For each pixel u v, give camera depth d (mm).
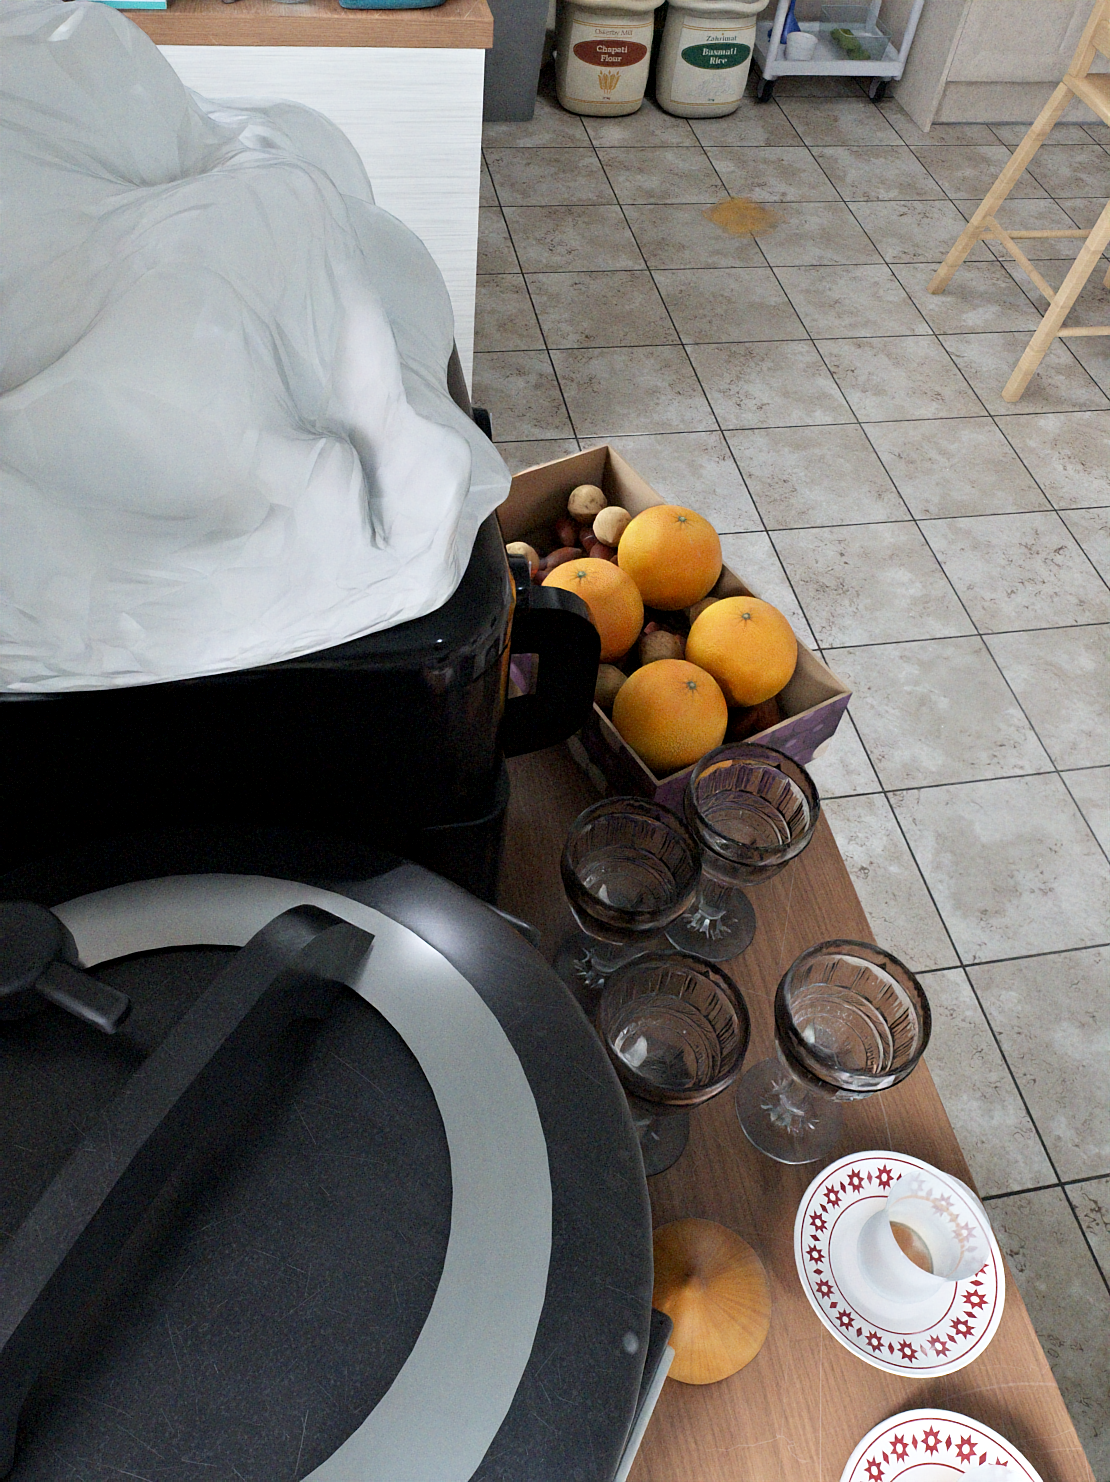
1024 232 2927
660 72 3493
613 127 3470
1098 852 1944
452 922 424
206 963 396
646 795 747
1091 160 3611
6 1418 287
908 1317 608
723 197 3257
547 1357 334
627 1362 344
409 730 484
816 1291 600
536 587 666
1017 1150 1611
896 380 2765
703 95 3480
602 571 784
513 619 494
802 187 3335
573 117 3489
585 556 925
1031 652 2228
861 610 2260
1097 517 2505
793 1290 616
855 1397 587
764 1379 588
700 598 847
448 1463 312
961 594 2314
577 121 3475
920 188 3394
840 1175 639
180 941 398
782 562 2328
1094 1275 1515
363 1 1596
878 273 3069
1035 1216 1557
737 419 2614
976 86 3603
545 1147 369
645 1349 351
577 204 3162
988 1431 565
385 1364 326
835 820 1939
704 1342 546
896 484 2516
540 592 664
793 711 857
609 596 775
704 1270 553
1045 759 2062
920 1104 687
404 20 1612
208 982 392
